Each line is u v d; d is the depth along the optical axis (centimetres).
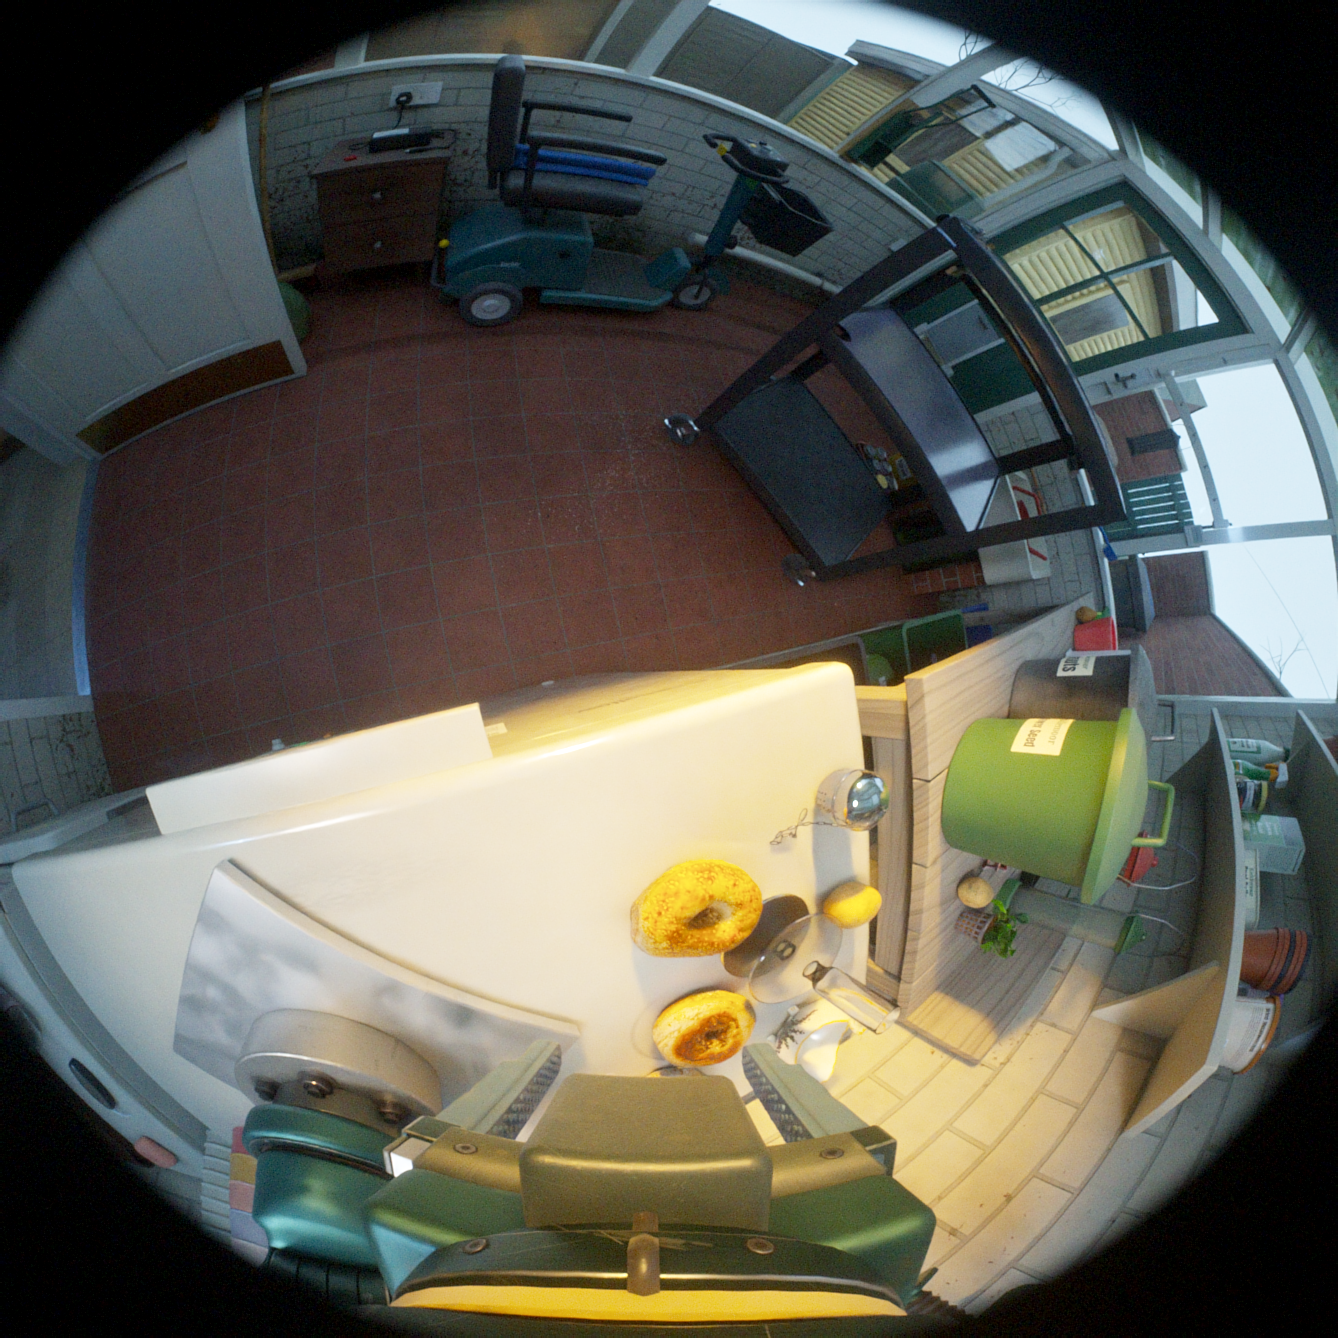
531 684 103.7
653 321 116.6
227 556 66.3
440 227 69.9
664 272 96.2
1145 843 18.0
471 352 91.2
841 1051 39.2
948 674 35.5
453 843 20.4
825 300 151.4
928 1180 12.9
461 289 72.4
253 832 15.1
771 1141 26.4
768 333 140.4
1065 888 48.1
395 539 87.7
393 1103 11.3
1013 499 107.8
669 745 26.1
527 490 101.9
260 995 12.1
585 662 109.7
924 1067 30.9
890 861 43.8
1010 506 109.8
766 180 46.1
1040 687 39.9
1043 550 125.1
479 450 95.5
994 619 112.3
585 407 107.7
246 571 69.5
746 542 131.6
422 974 18.8
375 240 50.1
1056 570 125.2
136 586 50.8
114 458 37.1
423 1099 12.6
